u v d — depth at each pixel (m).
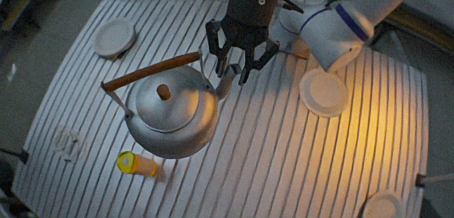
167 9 1.047
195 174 0.794
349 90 0.908
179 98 0.398
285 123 0.859
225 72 0.422
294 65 0.947
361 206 0.745
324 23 0.677
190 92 0.409
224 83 0.439
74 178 0.775
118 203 0.751
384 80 0.927
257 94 0.899
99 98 0.894
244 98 0.893
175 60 0.309
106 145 0.826
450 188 1.495
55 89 0.911
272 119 0.865
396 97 0.898
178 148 0.402
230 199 0.776
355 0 0.601
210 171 0.798
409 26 1.578
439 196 1.481
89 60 0.963
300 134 0.844
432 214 1.221
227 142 0.835
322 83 0.896
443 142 1.658
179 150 0.406
